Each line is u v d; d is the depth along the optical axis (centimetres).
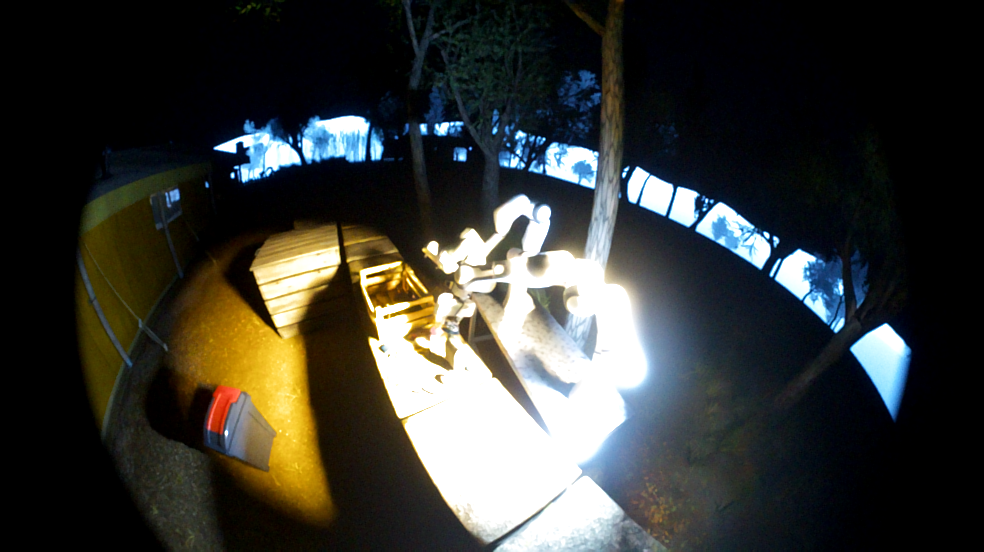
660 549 33.6
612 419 91.3
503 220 112.7
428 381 92.0
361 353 178.3
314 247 161.7
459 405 84.9
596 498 55.7
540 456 70.1
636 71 780.3
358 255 174.9
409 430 72.3
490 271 77.5
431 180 1012.3
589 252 152.6
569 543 42.6
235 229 384.1
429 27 186.7
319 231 191.5
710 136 829.8
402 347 105.0
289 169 966.7
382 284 133.8
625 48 743.5
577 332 186.7
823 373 66.7
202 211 261.8
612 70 93.7
